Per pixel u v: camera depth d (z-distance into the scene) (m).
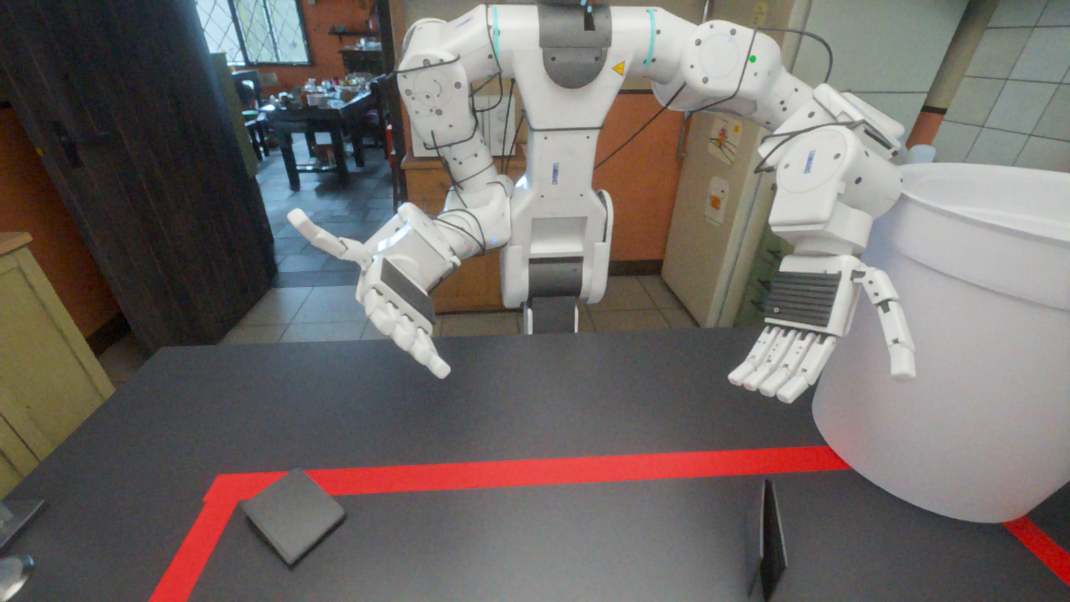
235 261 2.245
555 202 0.812
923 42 1.561
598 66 0.669
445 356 0.810
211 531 0.520
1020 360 0.418
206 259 2.030
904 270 0.482
